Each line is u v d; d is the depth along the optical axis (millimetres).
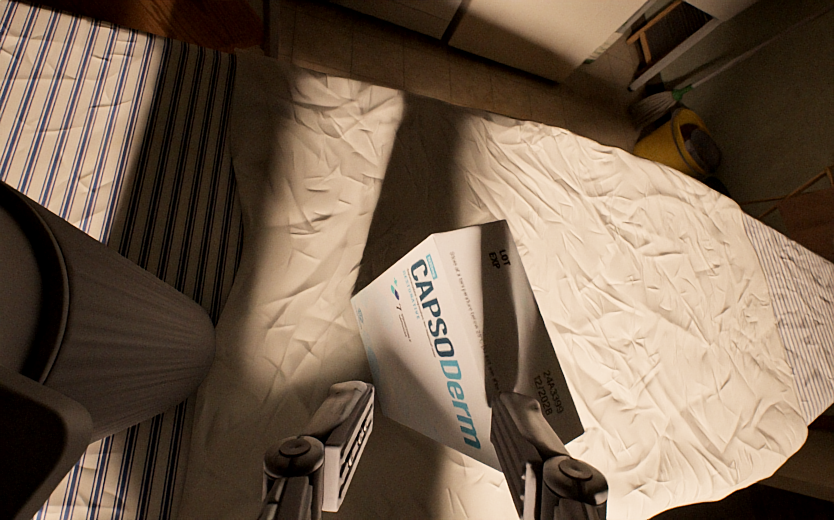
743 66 1770
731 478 355
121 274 106
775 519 1647
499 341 124
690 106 1991
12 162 207
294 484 62
